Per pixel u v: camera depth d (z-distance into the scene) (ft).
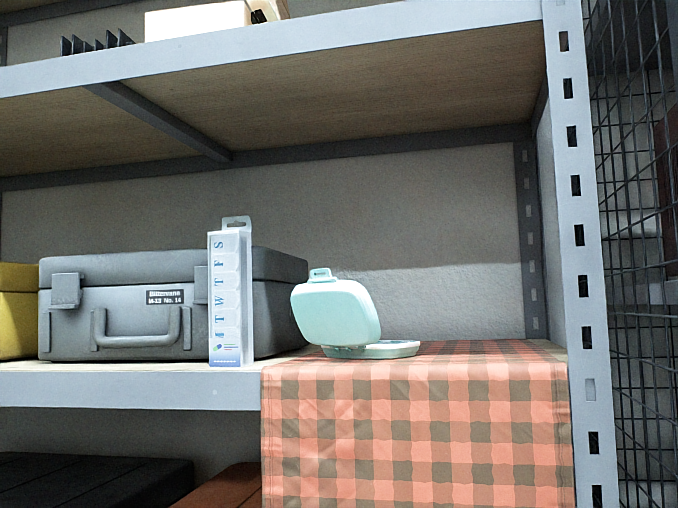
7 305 2.694
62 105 2.803
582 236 3.120
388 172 3.508
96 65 2.299
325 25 2.076
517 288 3.270
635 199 3.161
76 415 3.878
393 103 2.945
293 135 3.429
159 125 2.966
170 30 2.347
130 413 3.782
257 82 2.616
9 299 2.707
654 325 3.083
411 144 3.466
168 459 3.533
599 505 2.983
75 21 4.165
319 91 2.750
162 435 3.714
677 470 1.717
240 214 3.717
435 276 3.386
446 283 3.367
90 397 2.174
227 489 2.895
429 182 3.443
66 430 3.887
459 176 3.403
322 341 2.227
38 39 4.232
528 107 3.065
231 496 2.782
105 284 2.485
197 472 3.634
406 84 2.698
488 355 2.198
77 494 2.839
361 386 1.918
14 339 2.722
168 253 2.436
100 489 2.946
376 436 1.890
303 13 3.735
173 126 2.997
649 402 3.056
